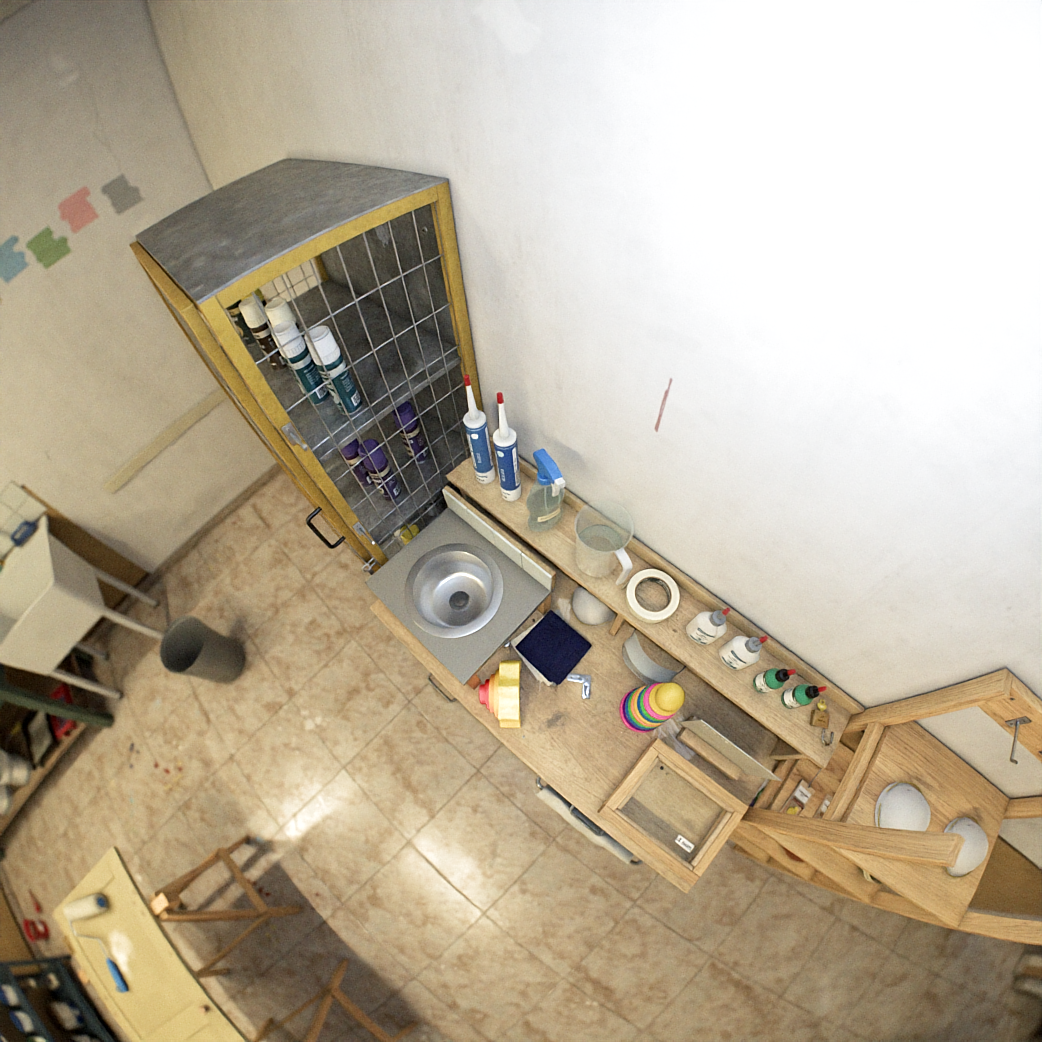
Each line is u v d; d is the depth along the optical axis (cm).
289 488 242.2
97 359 128.8
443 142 51.5
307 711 176.6
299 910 129.0
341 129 61.4
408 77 45.0
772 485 56.9
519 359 78.8
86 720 147.4
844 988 101.2
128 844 132.6
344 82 51.6
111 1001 49.0
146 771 154.1
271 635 195.2
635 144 36.6
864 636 61.1
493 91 40.6
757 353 45.3
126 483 168.4
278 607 203.1
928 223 23.7
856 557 53.2
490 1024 107.7
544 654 106.7
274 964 114.4
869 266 30.0
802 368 42.3
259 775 159.8
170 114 93.8
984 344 26.0
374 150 61.0
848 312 34.5
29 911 91.1
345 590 208.3
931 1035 70.0
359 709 178.1
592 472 88.5
